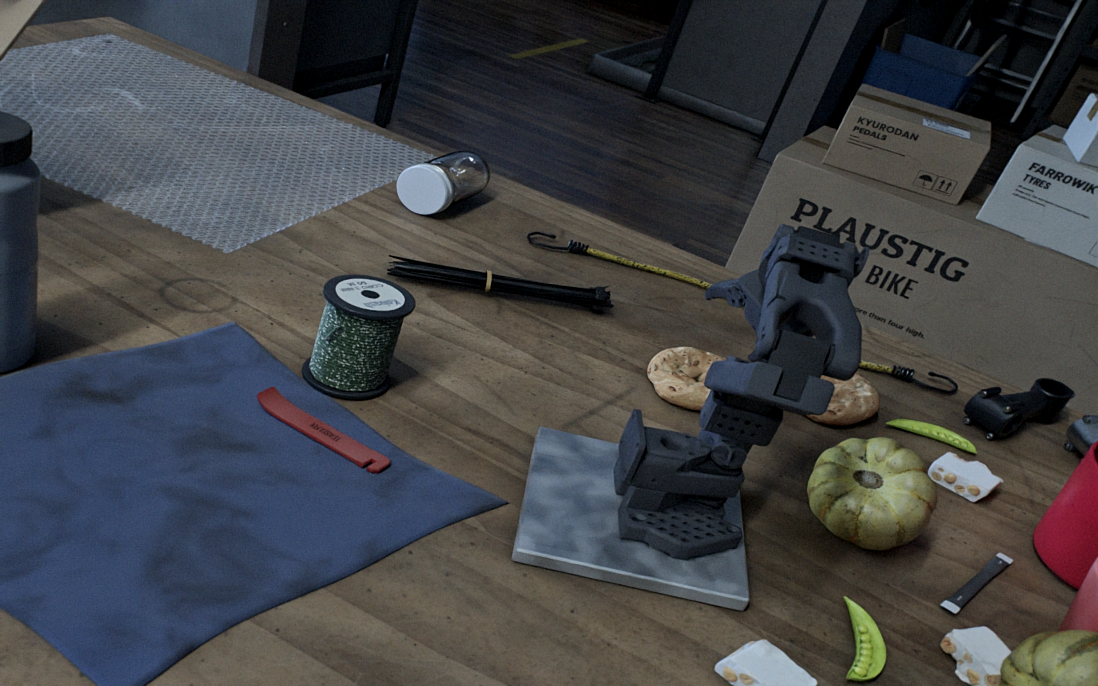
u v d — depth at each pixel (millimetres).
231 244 1064
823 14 3965
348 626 678
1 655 603
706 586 767
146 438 787
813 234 781
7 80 1281
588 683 683
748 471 927
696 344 1103
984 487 954
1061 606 863
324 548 731
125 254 1002
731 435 807
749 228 2584
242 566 700
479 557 759
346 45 3298
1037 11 5582
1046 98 5432
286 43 2889
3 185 723
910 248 2431
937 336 2487
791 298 714
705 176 3978
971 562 887
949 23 5857
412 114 3842
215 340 913
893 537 826
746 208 3789
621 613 743
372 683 645
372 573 723
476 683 662
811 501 853
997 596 855
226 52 2879
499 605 724
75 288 935
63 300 915
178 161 1197
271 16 2784
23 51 1370
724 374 739
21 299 786
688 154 4148
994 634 784
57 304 908
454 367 963
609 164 3857
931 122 2414
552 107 4266
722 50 4468
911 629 798
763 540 849
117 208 1074
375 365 876
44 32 1444
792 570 825
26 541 677
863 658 749
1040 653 700
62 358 847
